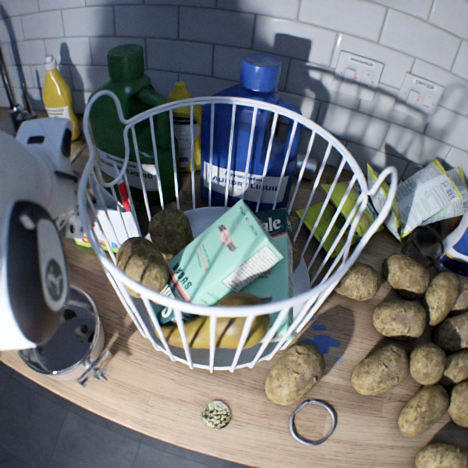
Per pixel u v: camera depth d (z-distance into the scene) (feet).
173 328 1.204
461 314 1.524
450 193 1.867
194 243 1.421
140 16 1.857
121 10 1.835
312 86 2.001
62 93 2.061
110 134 1.693
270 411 1.380
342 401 1.420
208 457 3.582
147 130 1.809
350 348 1.594
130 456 3.462
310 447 1.277
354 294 1.652
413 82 1.713
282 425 1.341
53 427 3.505
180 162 2.183
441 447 1.104
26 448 3.214
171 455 3.548
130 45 1.467
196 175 2.256
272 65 1.394
